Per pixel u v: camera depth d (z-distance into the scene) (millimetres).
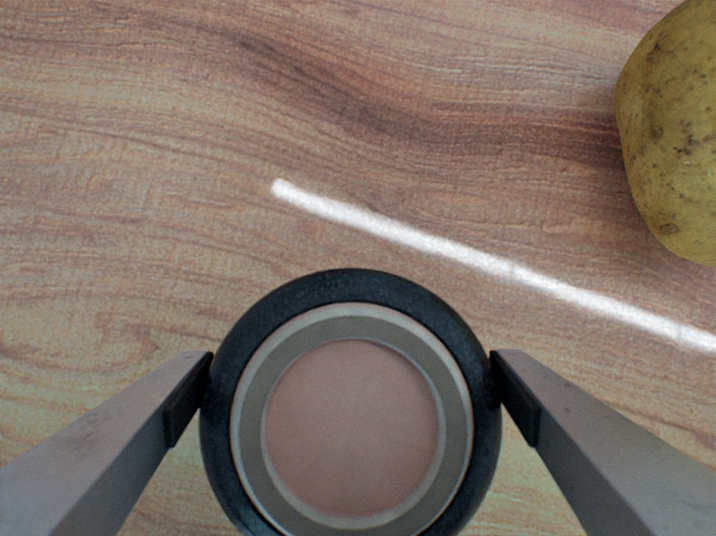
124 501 84
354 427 110
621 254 202
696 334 199
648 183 171
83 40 204
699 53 149
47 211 196
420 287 119
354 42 208
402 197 201
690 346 199
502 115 207
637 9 214
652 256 202
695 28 151
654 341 198
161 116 202
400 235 200
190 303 194
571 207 203
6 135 199
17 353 190
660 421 195
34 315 192
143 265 195
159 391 106
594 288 200
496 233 201
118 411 97
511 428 193
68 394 189
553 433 93
